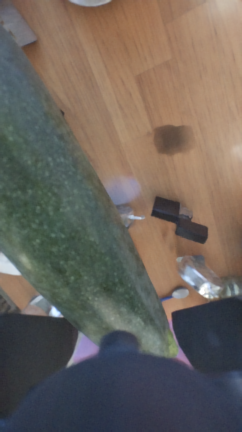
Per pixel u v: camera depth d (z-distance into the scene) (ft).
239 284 1.191
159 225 1.192
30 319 0.299
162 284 1.409
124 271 0.354
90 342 1.986
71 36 0.851
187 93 0.859
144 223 1.207
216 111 0.868
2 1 0.817
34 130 0.271
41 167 0.276
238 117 0.862
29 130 0.267
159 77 0.854
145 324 0.393
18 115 0.261
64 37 0.857
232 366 0.264
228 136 0.903
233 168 0.961
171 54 0.810
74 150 0.315
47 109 0.291
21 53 0.287
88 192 0.317
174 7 0.744
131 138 0.994
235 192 1.011
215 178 0.999
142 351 0.405
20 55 0.282
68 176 0.295
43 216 0.285
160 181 1.065
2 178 0.264
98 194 0.336
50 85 0.957
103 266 0.330
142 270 0.407
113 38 0.824
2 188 0.267
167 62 0.824
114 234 0.346
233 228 1.103
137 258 0.399
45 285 0.328
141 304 0.382
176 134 0.943
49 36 0.867
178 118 0.910
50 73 0.933
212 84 0.827
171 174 1.036
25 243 0.295
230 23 0.733
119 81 0.891
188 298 1.419
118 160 1.059
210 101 0.856
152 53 0.821
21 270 0.328
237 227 1.096
